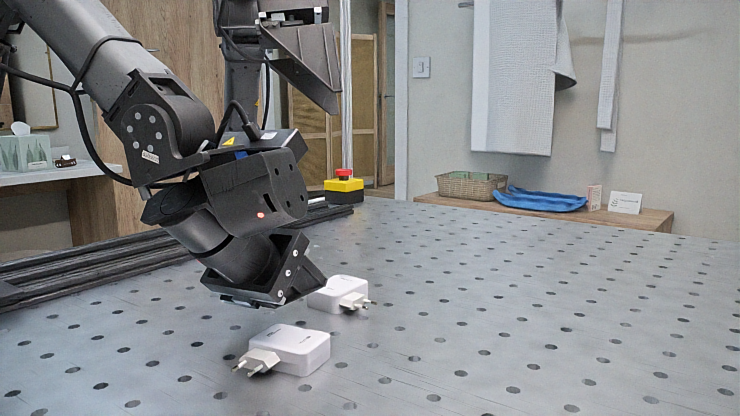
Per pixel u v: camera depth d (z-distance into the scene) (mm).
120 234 2199
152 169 456
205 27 2686
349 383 490
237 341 575
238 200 448
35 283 742
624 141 1947
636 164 1936
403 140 2505
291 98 5203
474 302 680
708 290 718
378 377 500
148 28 2434
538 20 1853
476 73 2017
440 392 475
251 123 515
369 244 947
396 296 701
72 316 642
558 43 1859
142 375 506
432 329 602
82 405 457
